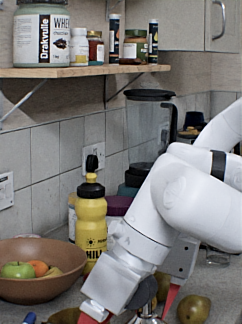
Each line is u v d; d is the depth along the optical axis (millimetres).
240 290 1193
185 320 1000
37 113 1490
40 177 1518
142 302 715
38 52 1221
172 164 701
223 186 655
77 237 1265
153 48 1762
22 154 1425
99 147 1819
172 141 1648
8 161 1370
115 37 1584
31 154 1466
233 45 2183
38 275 1157
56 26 1223
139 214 714
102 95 1846
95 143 1812
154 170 723
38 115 1495
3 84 1332
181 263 902
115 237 732
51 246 1249
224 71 3057
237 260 1376
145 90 1523
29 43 1219
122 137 2009
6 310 1078
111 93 1909
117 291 699
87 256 1258
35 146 1480
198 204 621
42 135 1507
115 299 699
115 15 1571
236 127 1013
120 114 1974
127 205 1390
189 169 657
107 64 1722
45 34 1216
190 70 2730
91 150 1768
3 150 1346
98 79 1808
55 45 1231
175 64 2509
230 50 2139
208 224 638
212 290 1196
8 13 1315
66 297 1152
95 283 707
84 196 1240
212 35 1868
